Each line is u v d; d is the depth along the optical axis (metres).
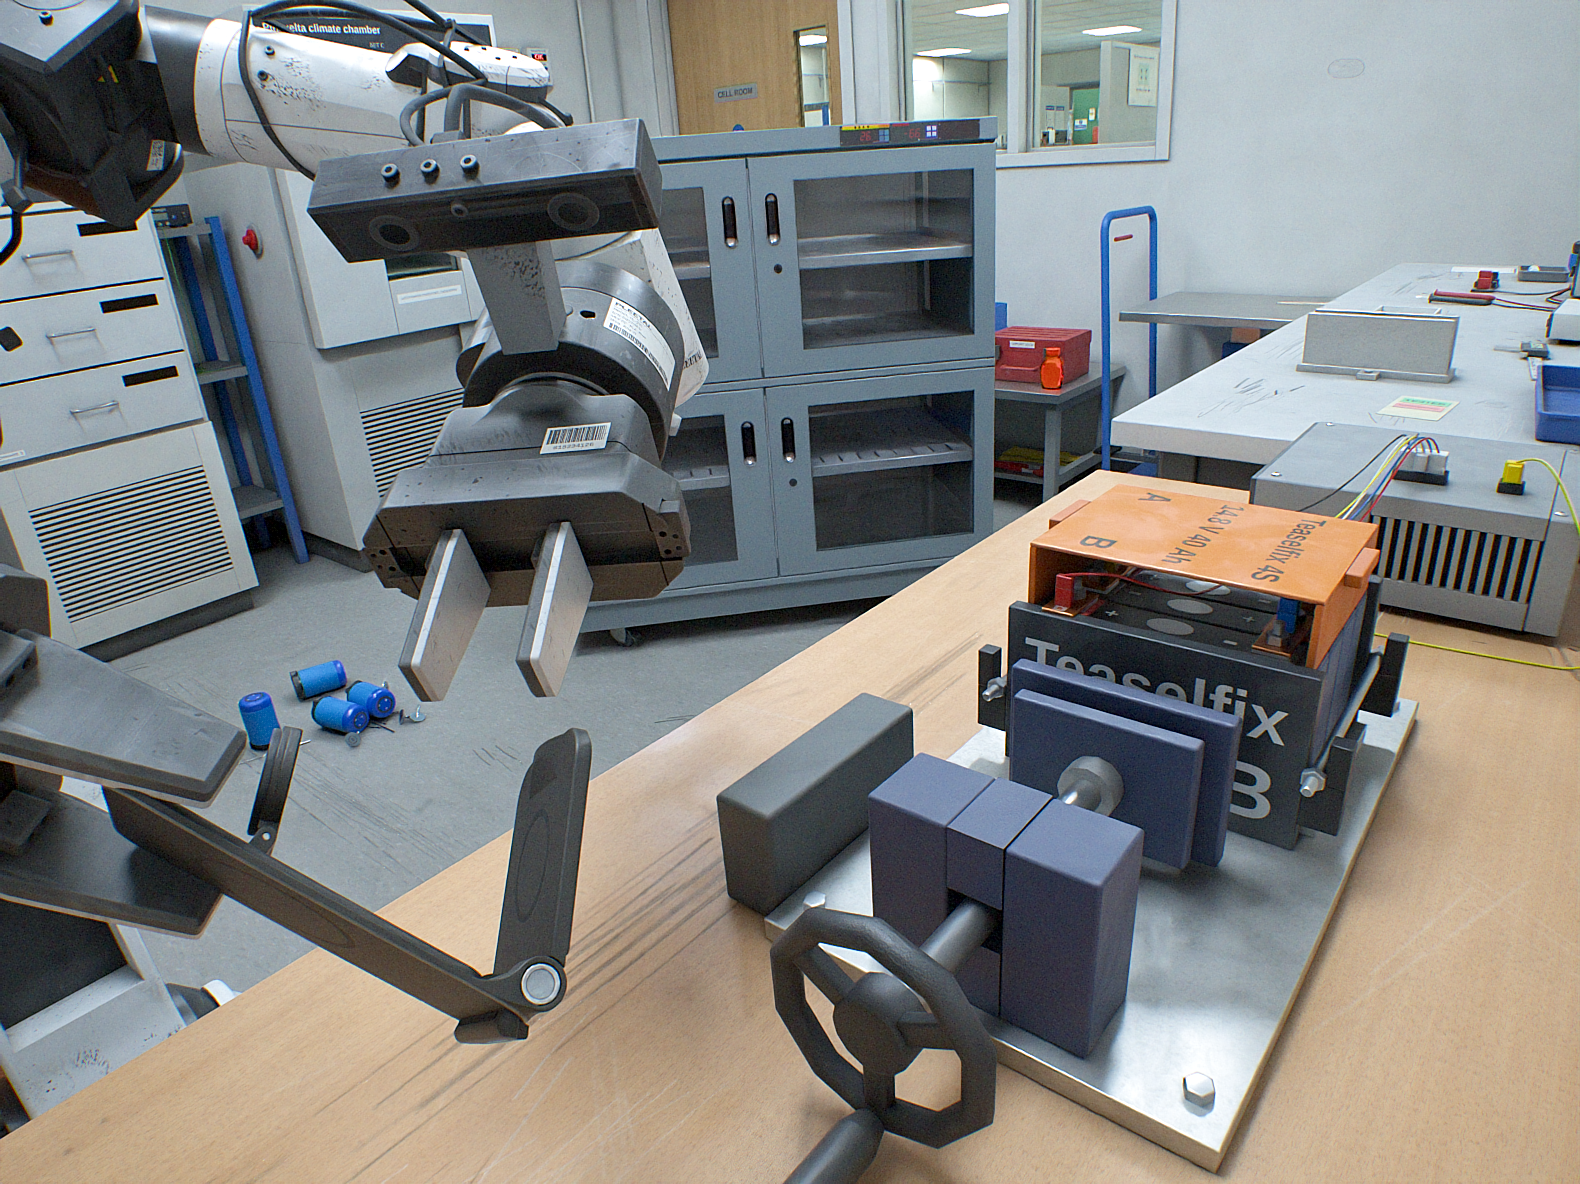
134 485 2.787
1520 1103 0.347
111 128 0.630
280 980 0.451
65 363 2.586
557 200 0.339
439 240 0.358
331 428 3.153
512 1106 0.381
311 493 3.403
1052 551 0.533
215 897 0.275
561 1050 0.406
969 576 0.841
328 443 3.179
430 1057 0.405
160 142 0.680
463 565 0.358
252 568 3.106
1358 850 0.475
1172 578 0.555
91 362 2.635
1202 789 0.444
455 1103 0.383
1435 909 0.442
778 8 4.033
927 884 0.390
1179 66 3.075
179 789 0.225
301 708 2.508
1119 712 0.458
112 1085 0.397
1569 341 1.350
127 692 0.232
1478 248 2.741
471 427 0.387
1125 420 1.090
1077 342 3.308
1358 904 0.450
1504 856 0.471
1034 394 3.207
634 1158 0.357
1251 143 3.025
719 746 0.618
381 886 1.832
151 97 0.641
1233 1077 0.357
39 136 0.599
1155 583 0.550
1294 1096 0.360
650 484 0.356
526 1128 0.371
